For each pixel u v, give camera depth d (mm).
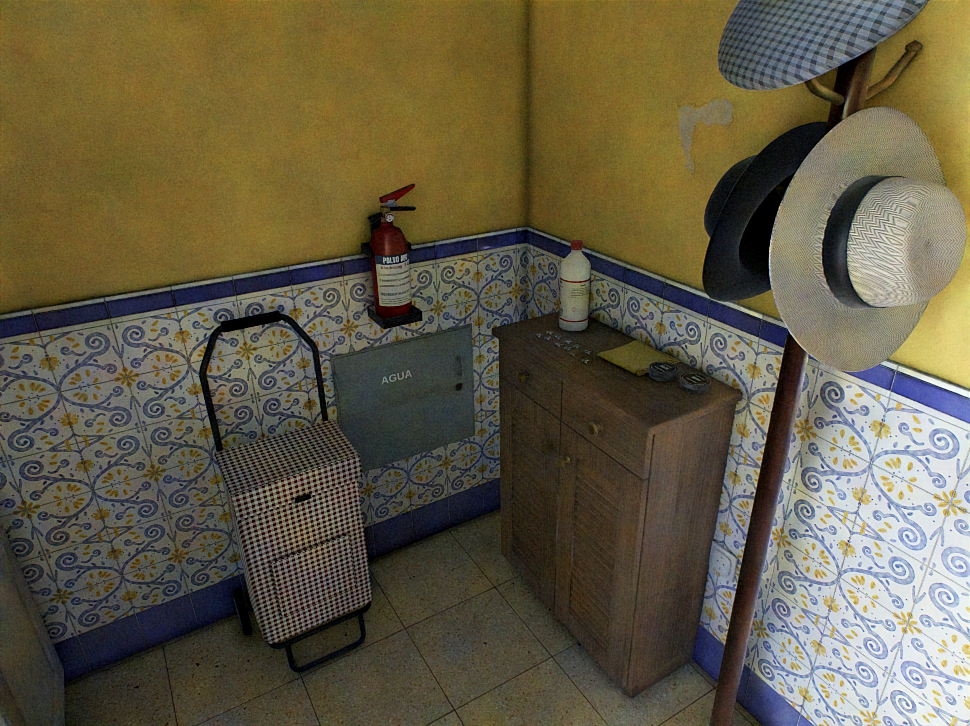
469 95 1915
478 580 2258
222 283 1729
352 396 2058
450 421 2302
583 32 1742
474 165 2006
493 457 2486
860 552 1380
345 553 1870
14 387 1571
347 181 1819
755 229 1137
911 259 818
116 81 1465
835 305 912
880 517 1321
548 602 2047
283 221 1768
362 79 1741
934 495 1218
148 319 1671
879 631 1385
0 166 1413
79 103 1445
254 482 1664
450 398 2265
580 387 1590
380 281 1859
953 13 1022
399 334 2074
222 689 1886
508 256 2184
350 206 1850
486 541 2435
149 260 1632
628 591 1647
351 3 1659
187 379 1778
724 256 979
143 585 1930
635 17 1576
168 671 1943
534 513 1993
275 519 1723
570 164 1918
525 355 1781
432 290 2078
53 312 1551
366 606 2000
